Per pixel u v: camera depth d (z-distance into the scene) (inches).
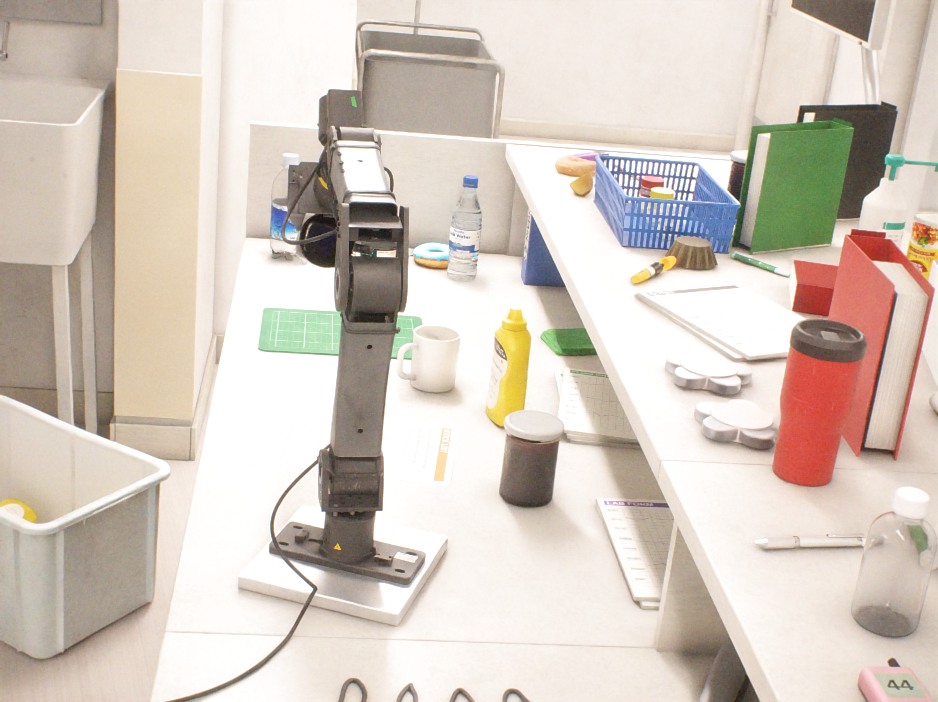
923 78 233.38
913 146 237.57
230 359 94.61
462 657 64.02
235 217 168.96
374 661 63.04
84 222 133.68
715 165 119.68
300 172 76.63
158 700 58.83
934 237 92.06
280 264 114.61
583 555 74.02
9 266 148.75
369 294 62.75
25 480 129.63
